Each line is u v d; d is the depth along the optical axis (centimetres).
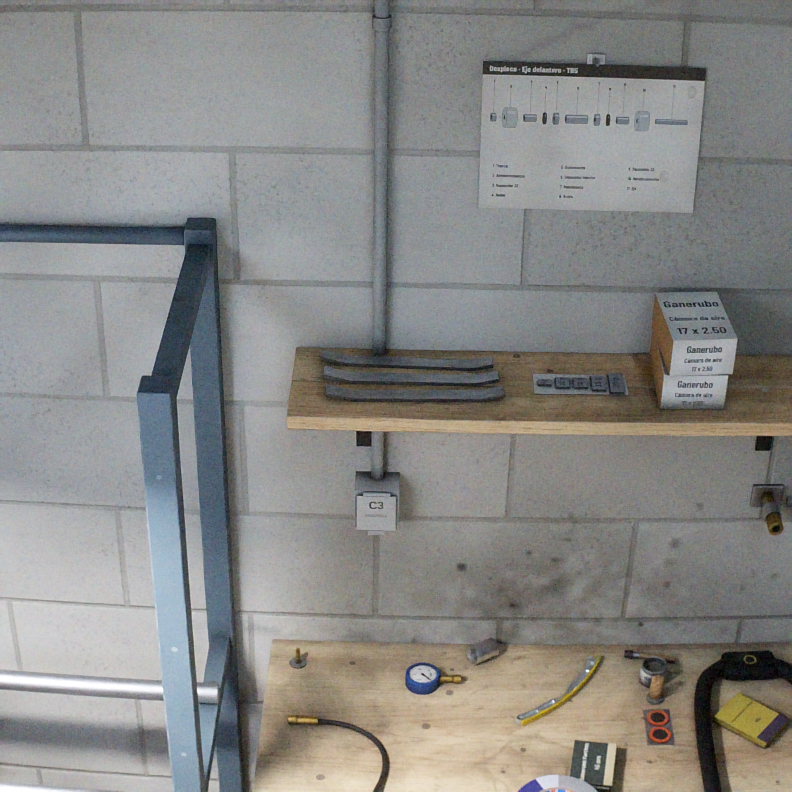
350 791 224.0
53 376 234.6
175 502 188.2
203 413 230.7
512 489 238.6
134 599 253.3
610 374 220.3
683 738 231.1
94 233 219.6
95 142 216.8
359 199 218.2
